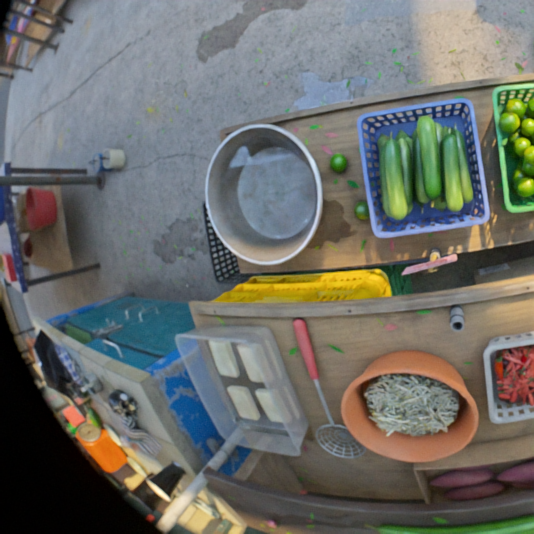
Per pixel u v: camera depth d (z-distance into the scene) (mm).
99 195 1231
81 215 1228
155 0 1250
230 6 1247
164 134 1237
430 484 569
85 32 1251
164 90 1240
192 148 1235
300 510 358
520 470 499
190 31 1245
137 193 1231
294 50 1242
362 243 822
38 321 437
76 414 367
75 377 397
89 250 1224
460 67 1241
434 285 1227
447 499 541
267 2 1246
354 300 590
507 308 582
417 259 840
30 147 1236
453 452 477
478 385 579
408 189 731
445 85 812
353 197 825
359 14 1243
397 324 581
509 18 1245
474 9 1245
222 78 1241
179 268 1226
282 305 582
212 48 1243
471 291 574
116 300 1047
